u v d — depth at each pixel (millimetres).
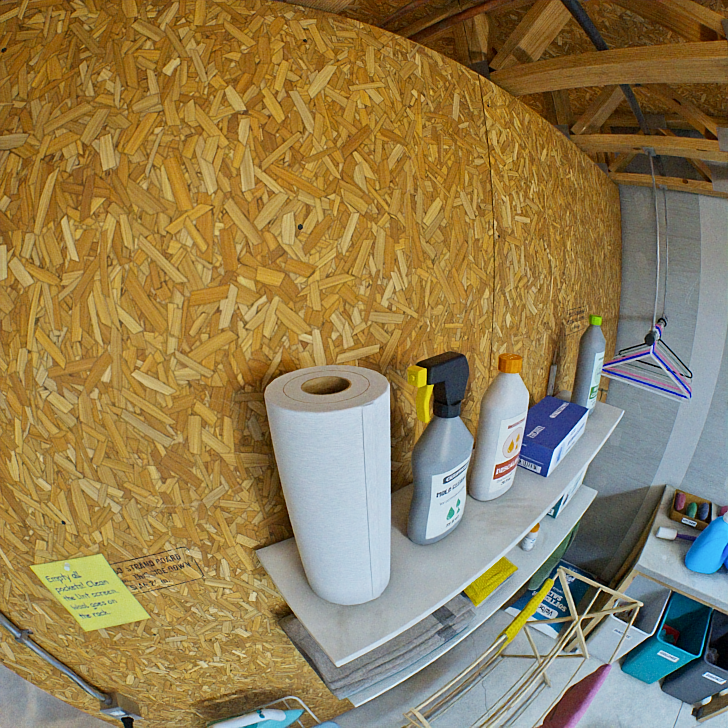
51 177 175
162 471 342
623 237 1213
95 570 281
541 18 334
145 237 274
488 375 685
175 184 275
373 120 388
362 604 349
